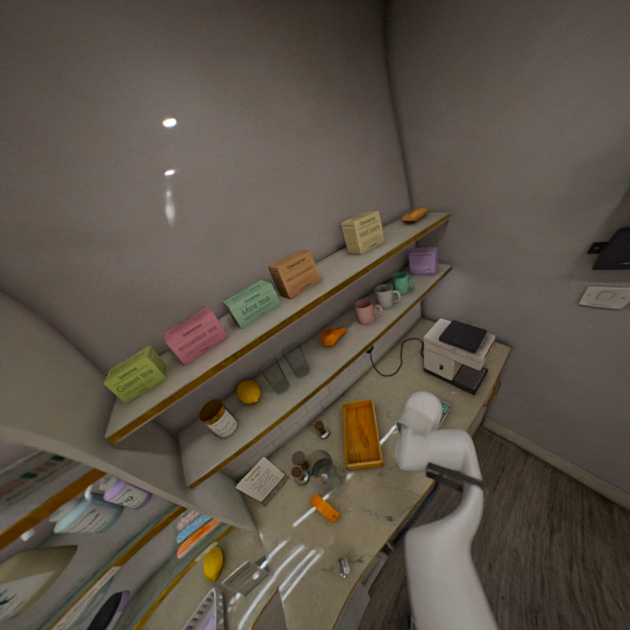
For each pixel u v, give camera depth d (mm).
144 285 520
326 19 566
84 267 426
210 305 642
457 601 193
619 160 504
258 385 763
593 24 472
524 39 519
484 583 869
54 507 319
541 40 506
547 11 494
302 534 640
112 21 362
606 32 467
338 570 533
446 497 1155
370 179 866
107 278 462
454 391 922
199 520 635
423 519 1103
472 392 861
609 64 473
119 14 364
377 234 754
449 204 913
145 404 409
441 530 230
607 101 486
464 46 583
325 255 841
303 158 673
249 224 642
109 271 461
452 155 775
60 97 347
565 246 633
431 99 706
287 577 550
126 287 494
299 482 799
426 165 889
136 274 501
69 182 373
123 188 429
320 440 951
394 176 945
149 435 534
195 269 589
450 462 304
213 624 601
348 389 1150
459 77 617
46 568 426
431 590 201
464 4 560
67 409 336
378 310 918
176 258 551
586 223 576
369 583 934
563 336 765
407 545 244
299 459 817
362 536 588
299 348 872
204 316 500
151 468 446
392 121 846
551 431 1003
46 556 429
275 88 547
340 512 672
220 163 540
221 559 699
